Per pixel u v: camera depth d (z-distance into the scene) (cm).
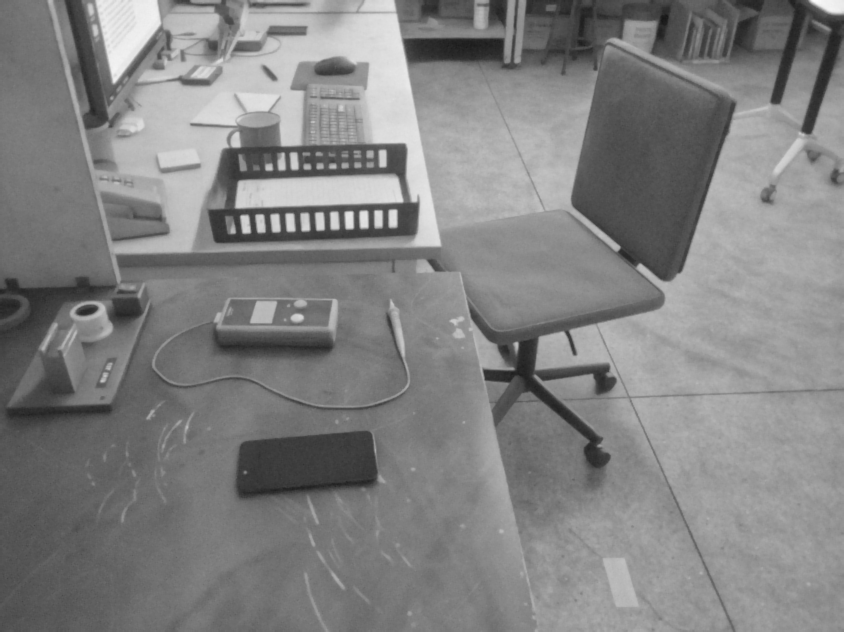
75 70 168.4
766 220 300.0
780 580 163.8
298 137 165.2
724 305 250.4
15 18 92.1
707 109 152.3
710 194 318.4
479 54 477.2
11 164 102.3
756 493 183.9
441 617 69.7
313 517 78.9
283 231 126.8
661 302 170.9
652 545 170.8
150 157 155.3
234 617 69.4
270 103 180.2
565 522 175.7
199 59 209.7
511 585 72.6
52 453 85.8
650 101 167.4
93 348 99.6
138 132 166.1
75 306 107.4
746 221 299.1
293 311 104.0
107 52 143.4
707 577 164.1
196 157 153.1
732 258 275.4
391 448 87.2
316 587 72.1
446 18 474.6
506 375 201.5
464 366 99.7
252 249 125.6
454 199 310.9
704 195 162.7
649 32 456.4
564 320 163.1
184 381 96.3
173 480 82.8
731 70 458.3
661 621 155.3
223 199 138.6
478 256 183.1
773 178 309.9
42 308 109.0
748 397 212.8
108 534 76.7
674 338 235.0
